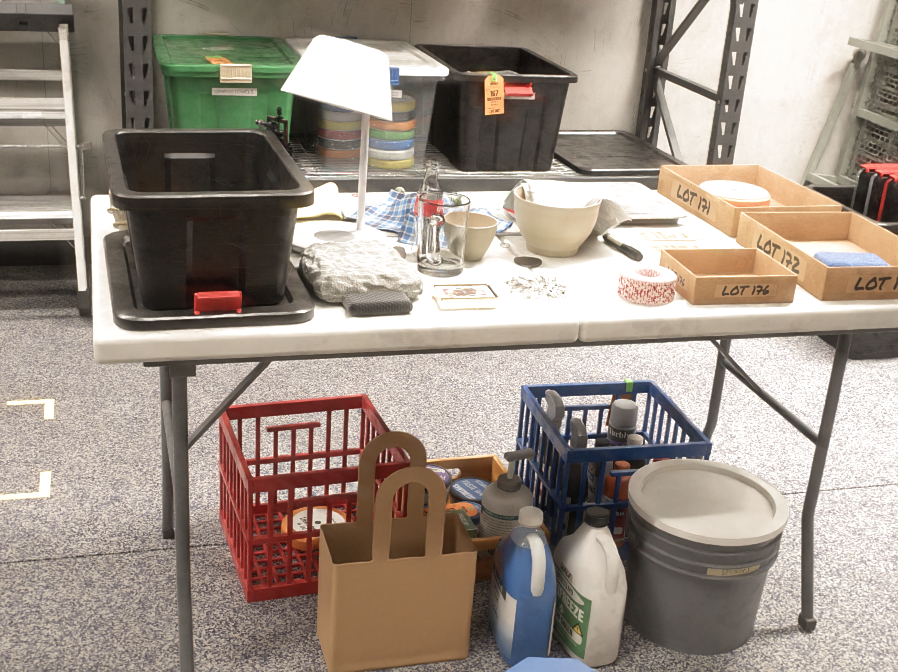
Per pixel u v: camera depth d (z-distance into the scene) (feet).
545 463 8.608
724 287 6.551
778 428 10.825
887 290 6.837
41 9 11.207
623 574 7.287
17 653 7.173
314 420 10.340
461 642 7.360
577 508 8.328
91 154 13.162
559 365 11.826
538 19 13.956
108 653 7.235
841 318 6.702
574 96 14.448
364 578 6.984
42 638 7.323
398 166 12.310
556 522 8.728
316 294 6.169
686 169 8.744
